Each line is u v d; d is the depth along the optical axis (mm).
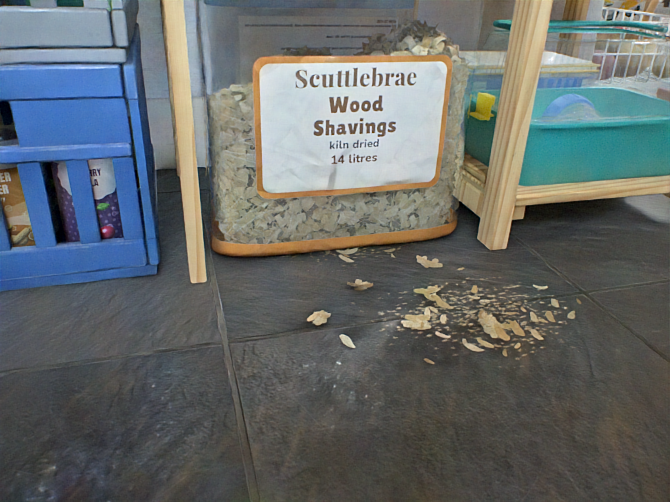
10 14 409
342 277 547
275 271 552
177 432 365
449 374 425
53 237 492
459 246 614
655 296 536
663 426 385
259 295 513
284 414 383
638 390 417
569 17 837
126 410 381
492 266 577
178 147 467
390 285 537
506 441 368
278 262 569
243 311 490
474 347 455
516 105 536
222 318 479
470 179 661
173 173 781
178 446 355
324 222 575
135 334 455
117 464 341
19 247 493
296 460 348
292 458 350
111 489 325
